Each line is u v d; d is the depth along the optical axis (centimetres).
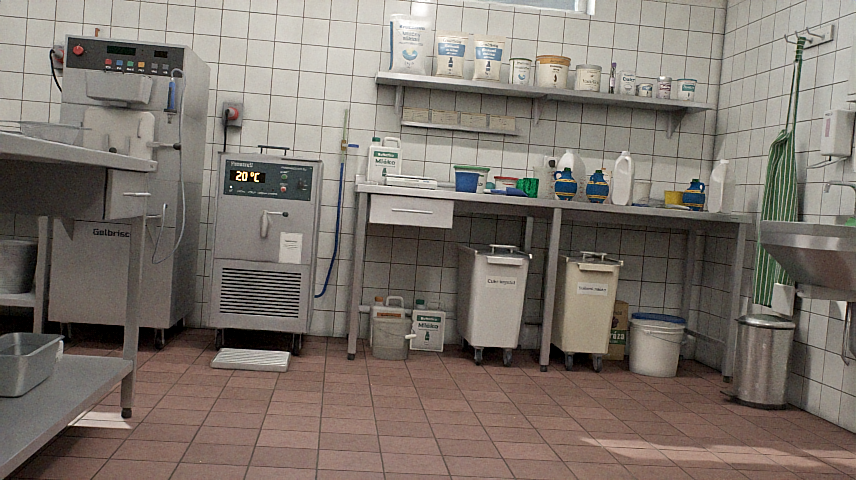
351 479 245.5
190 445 265.7
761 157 448.5
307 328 418.6
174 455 254.1
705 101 505.4
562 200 429.0
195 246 463.7
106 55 394.5
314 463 257.4
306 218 415.7
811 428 355.2
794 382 400.5
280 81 480.7
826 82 392.2
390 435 294.9
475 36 472.9
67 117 394.6
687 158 506.3
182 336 454.0
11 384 227.2
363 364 417.4
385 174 469.9
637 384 421.6
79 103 394.9
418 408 336.9
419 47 465.5
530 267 500.3
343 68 483.8
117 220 399.3
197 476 237.4
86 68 394.0
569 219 495.0
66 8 467.4
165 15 472.8
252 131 480.7
